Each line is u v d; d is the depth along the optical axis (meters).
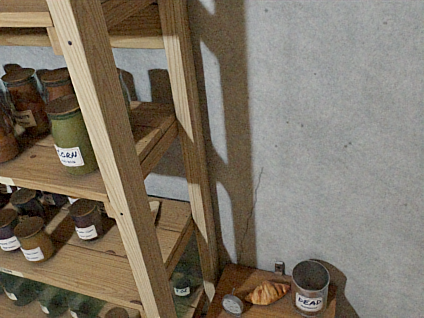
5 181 0.738
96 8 0.517
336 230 0.992
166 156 1.053
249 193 1.024
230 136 0.942
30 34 0.950
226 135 0.944
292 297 1.043
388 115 0.778
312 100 0.817
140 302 0.833
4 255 0.992
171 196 1.136
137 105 0.923
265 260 1.150
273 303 1.072
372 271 1.028
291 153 0.909
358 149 0.843
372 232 0.956
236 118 0.907
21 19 0.509
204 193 1.016
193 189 0.992
